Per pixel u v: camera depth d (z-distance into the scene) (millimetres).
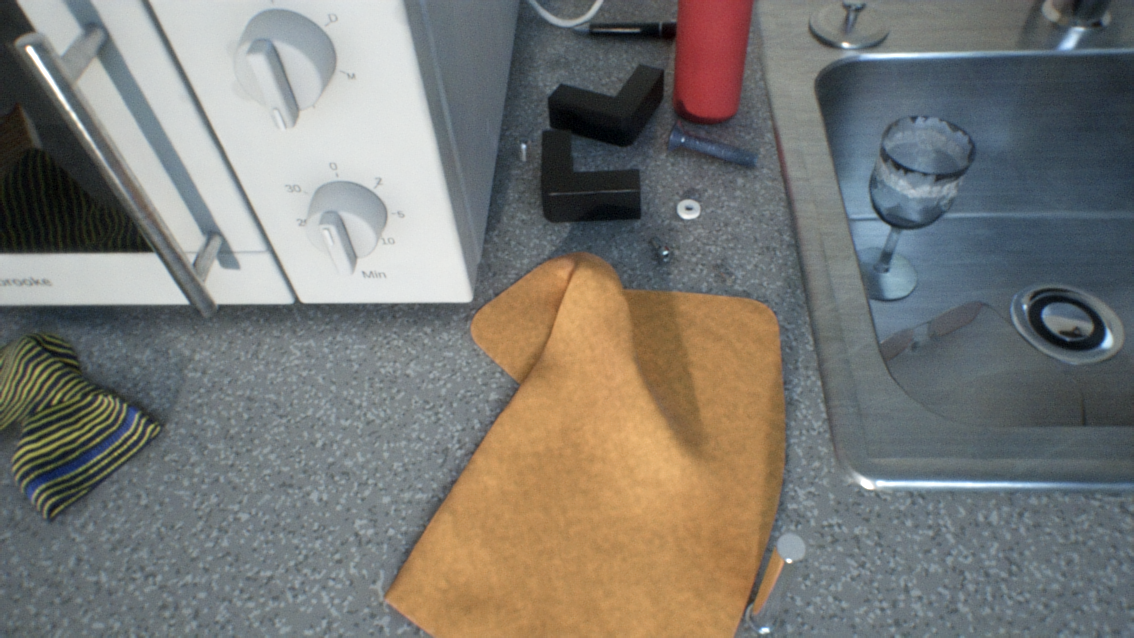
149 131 393
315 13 340
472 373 476
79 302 503
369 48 352
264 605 394
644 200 562
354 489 431
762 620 361
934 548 395
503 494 422
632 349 446
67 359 495
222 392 476
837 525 405
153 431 452
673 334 485
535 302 506
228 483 437
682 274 517
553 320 496
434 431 452
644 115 603
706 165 582
